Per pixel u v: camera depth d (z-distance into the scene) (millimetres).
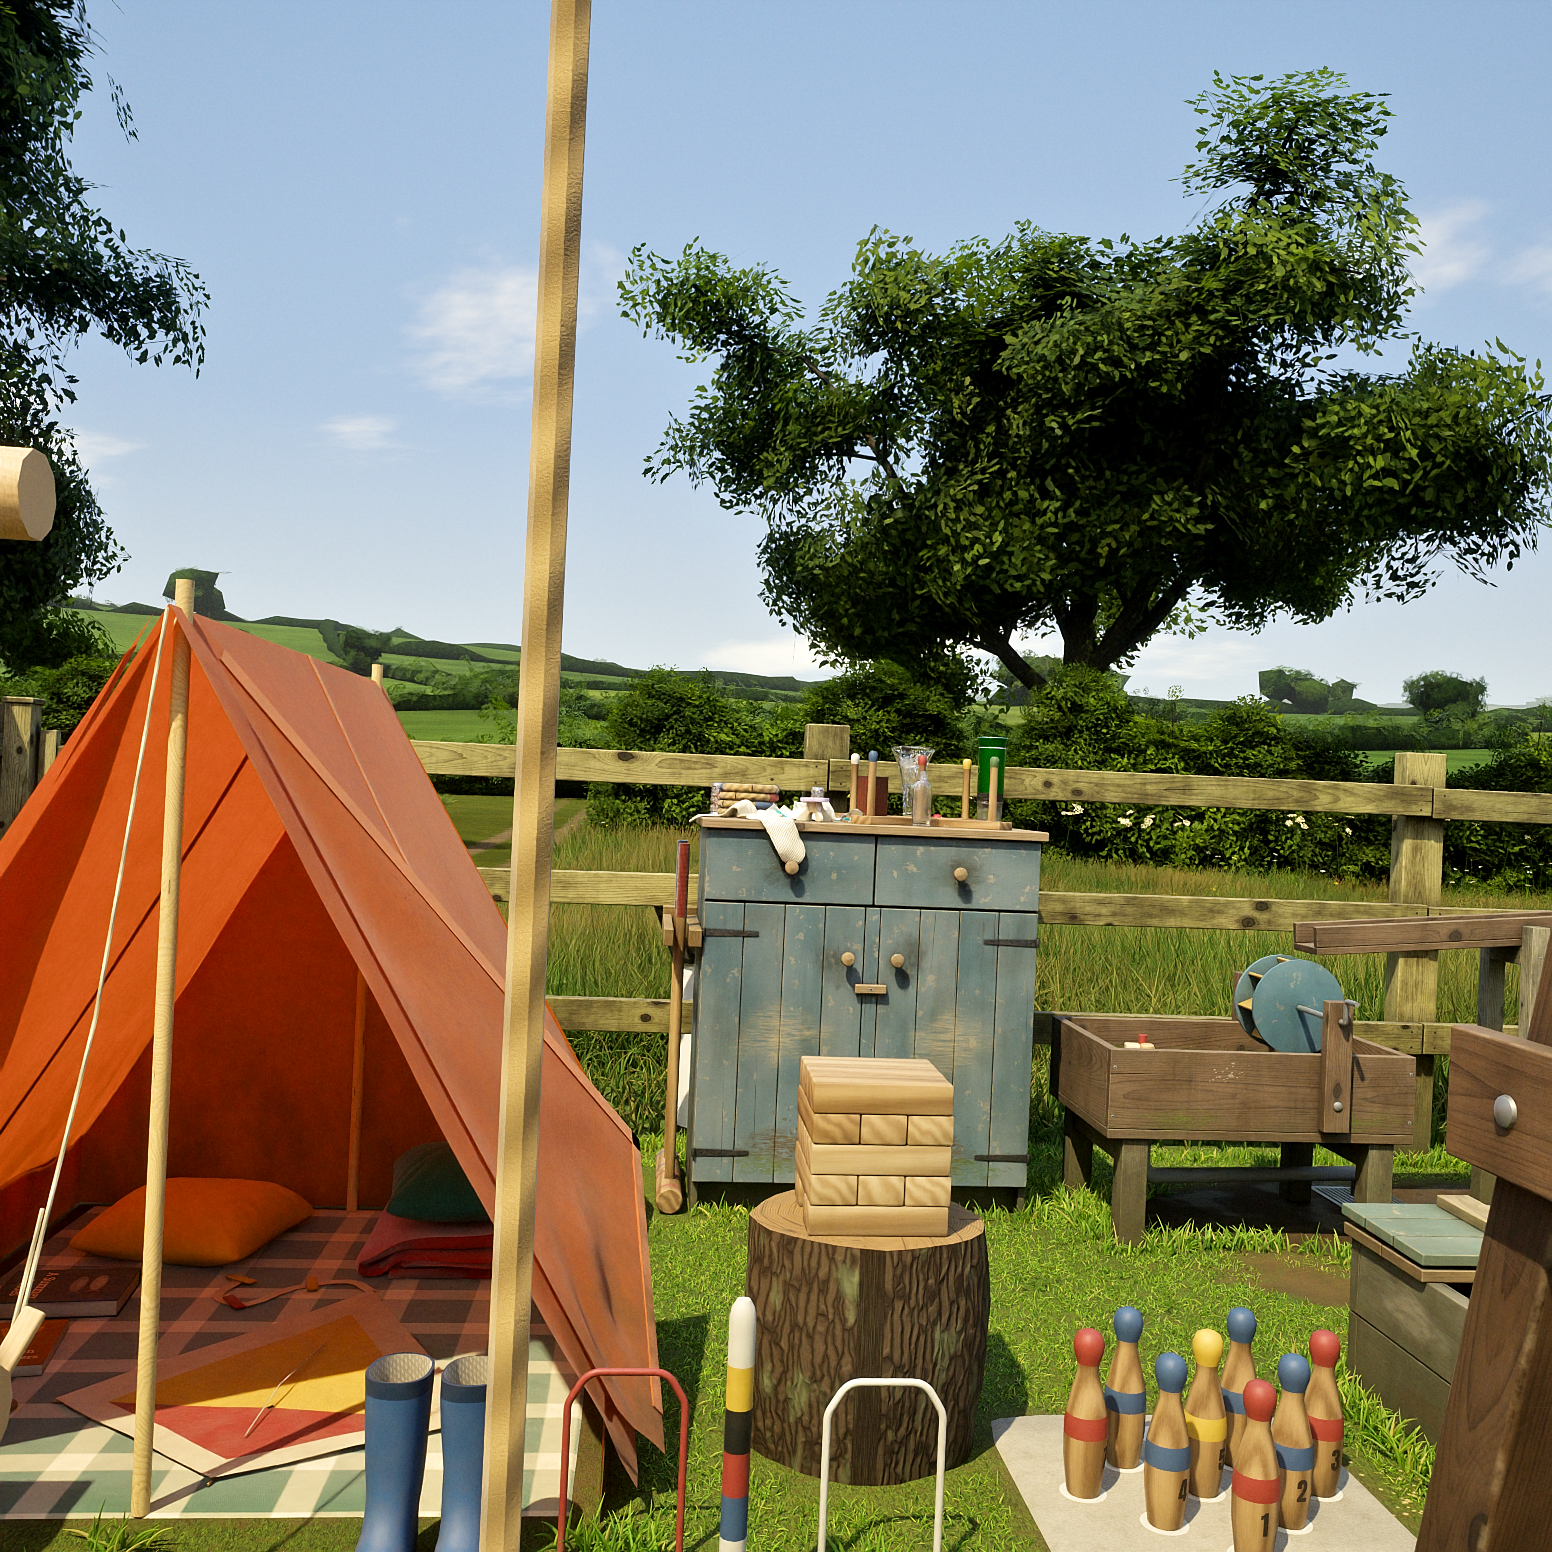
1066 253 17958
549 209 478
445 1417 1740
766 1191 3385
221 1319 2545
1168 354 16128
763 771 3900
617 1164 2337
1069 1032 3503
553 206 478
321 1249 2942
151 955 2726
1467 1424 986
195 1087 3205
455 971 2095
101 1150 3185
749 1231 2180
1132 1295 2895
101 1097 3098
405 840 2688
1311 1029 3424
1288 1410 1963
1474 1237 2353
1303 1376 1957
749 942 3331
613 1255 2164
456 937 2149
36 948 2108
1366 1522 1986
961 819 3673
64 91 15110
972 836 3371
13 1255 2834
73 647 22636
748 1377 1656
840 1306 2043
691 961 4042
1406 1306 2312
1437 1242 2317
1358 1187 3300
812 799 3405
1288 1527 1954
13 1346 1462
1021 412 17671
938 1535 1829
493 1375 475
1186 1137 3207
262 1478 1983
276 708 2137
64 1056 2600
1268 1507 1851
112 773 1981
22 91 14055
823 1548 1814
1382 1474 2155
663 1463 2087
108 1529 1840
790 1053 3340
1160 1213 3488
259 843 3061
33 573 18279
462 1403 1732
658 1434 1985
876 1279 2041
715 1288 2826
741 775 3894
